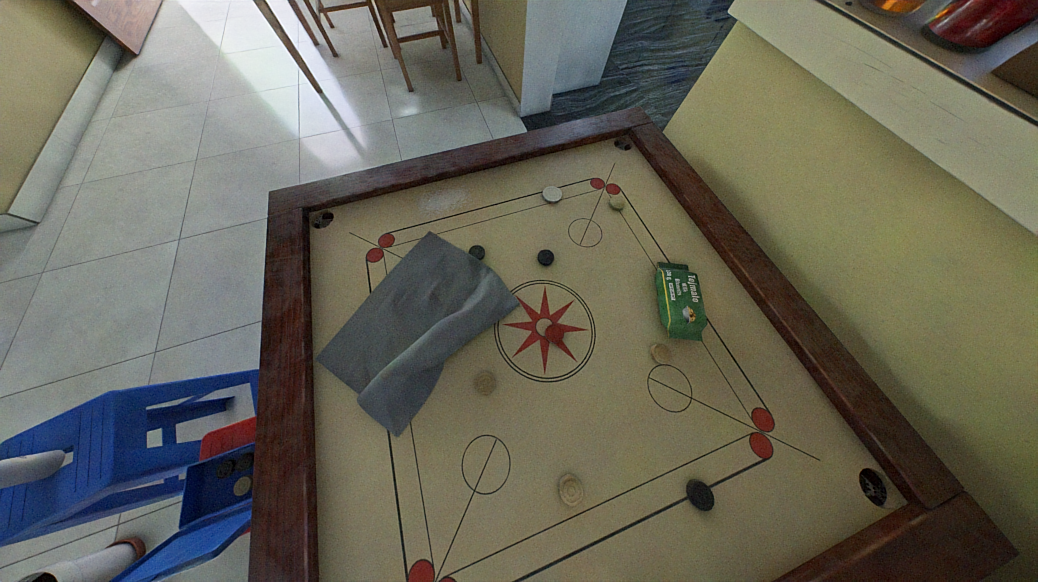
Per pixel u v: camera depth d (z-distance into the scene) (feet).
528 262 1.353
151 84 5.294
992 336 0.936
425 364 1.064
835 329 1.360
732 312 1.250
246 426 1.567
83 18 5.242
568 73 4.986
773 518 0.933
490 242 1.401
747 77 1.395
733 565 0.881
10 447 1.513
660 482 0.974
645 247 1.396
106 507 1.778
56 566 1.992
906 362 1.155
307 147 4.589
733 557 0.889
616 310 1.249
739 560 0.886
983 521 0.890
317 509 0.932
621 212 1.491
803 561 0.887
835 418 1.067
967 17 0.803
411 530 0.911
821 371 1.093
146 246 3.735
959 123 0.819
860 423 1.019
